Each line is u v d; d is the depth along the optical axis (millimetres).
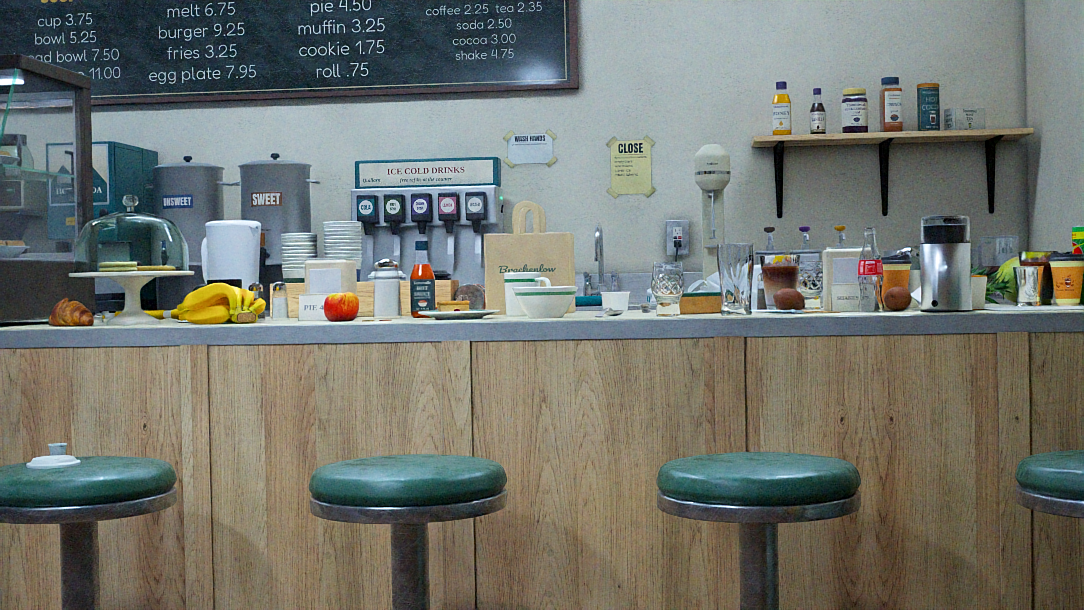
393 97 5353
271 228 4986
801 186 5200
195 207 5031
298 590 2903
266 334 2899
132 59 5431
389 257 5185
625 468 2829
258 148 5411
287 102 5396
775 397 2796
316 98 5384
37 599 2962
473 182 5153
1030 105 5040
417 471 2389
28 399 2958
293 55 5365
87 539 2549
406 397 2873
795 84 5196
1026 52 5085
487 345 2855
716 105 5227
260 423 2906
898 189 5163
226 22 5390
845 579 2787
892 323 2767
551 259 3314
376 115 5361
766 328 2793
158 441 2929
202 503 2914
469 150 5326
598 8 5267
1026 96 5099
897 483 2774
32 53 5473
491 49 5286
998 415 2747
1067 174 4555
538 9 5265
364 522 2343
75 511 2405
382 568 2884
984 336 2752
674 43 5240
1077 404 2736
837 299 2967
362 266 5196
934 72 5143
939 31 5139
